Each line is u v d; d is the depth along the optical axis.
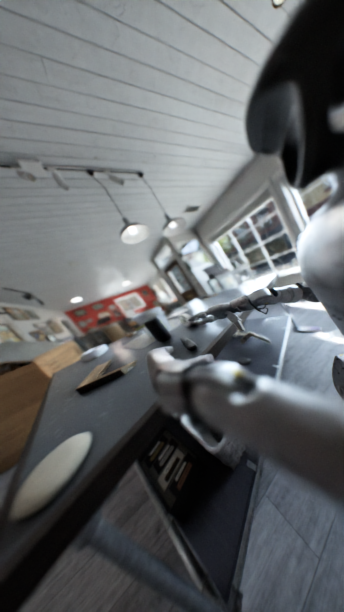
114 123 0.960
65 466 0.190
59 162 1.051
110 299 7.468
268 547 0.427
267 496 0.519
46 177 1.113
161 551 0.494
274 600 0.359
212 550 0.349
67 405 0.391
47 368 1.351
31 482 0.184
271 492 0.525
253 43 0.855
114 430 0.237
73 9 0.576
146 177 1.460
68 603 0.467
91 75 0.743
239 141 1.475
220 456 0.450
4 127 0.797
